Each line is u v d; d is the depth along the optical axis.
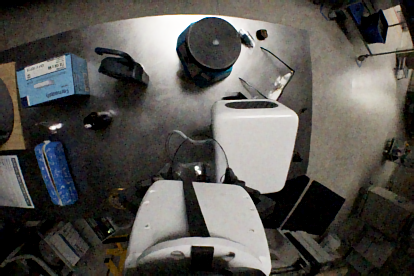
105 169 0.423
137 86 0.398
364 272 2.741
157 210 0.101
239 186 0.160
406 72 1.978
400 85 2.315
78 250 0.734
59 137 0.365
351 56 1.657
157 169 0.465
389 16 1.783
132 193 0.146
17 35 0.742
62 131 0.364
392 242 1.694
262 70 0.476
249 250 0.066
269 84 0.493
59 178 0.337
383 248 2.167
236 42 0.315
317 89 1.597
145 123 0.426
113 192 0.412
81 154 0.394
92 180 0.419
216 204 0.116
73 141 0.380
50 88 0.266
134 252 0.066
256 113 0.235
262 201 0.157
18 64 0.278
